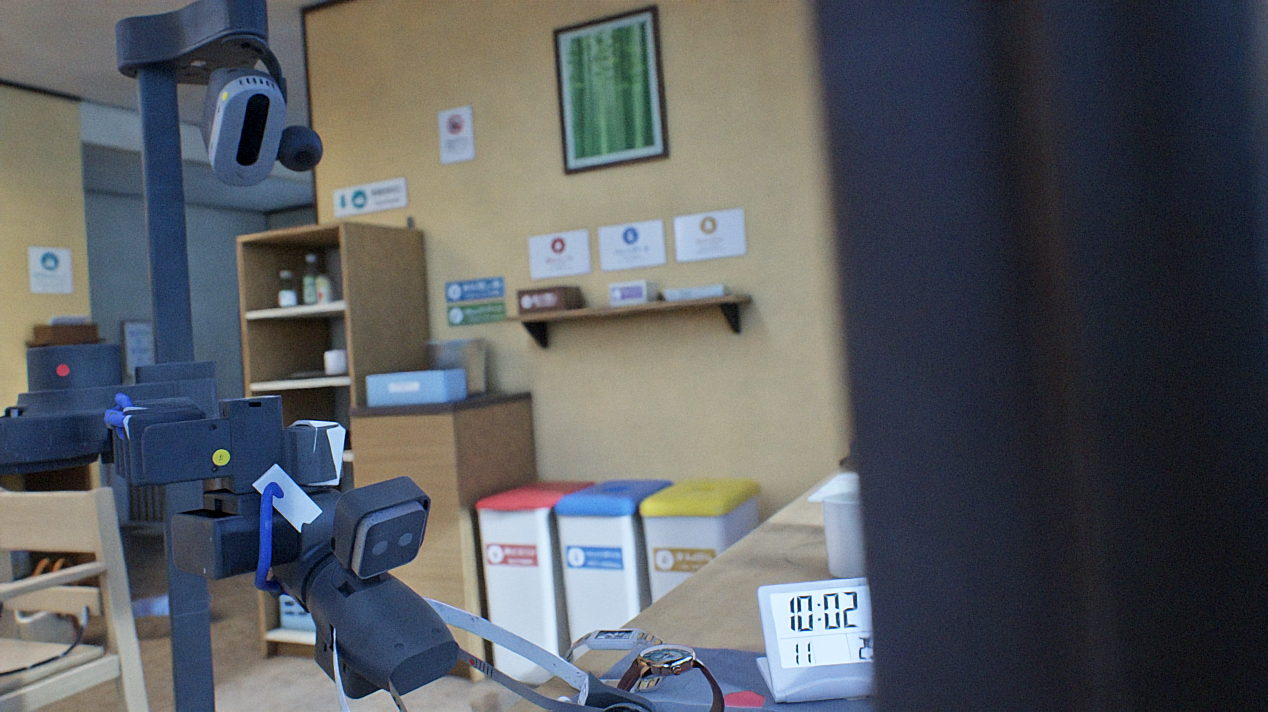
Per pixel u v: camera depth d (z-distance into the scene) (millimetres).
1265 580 67
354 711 2741
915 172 106
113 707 2930
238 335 8212
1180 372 69
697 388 3086
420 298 3513
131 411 661
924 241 106
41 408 894
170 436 570
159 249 993
